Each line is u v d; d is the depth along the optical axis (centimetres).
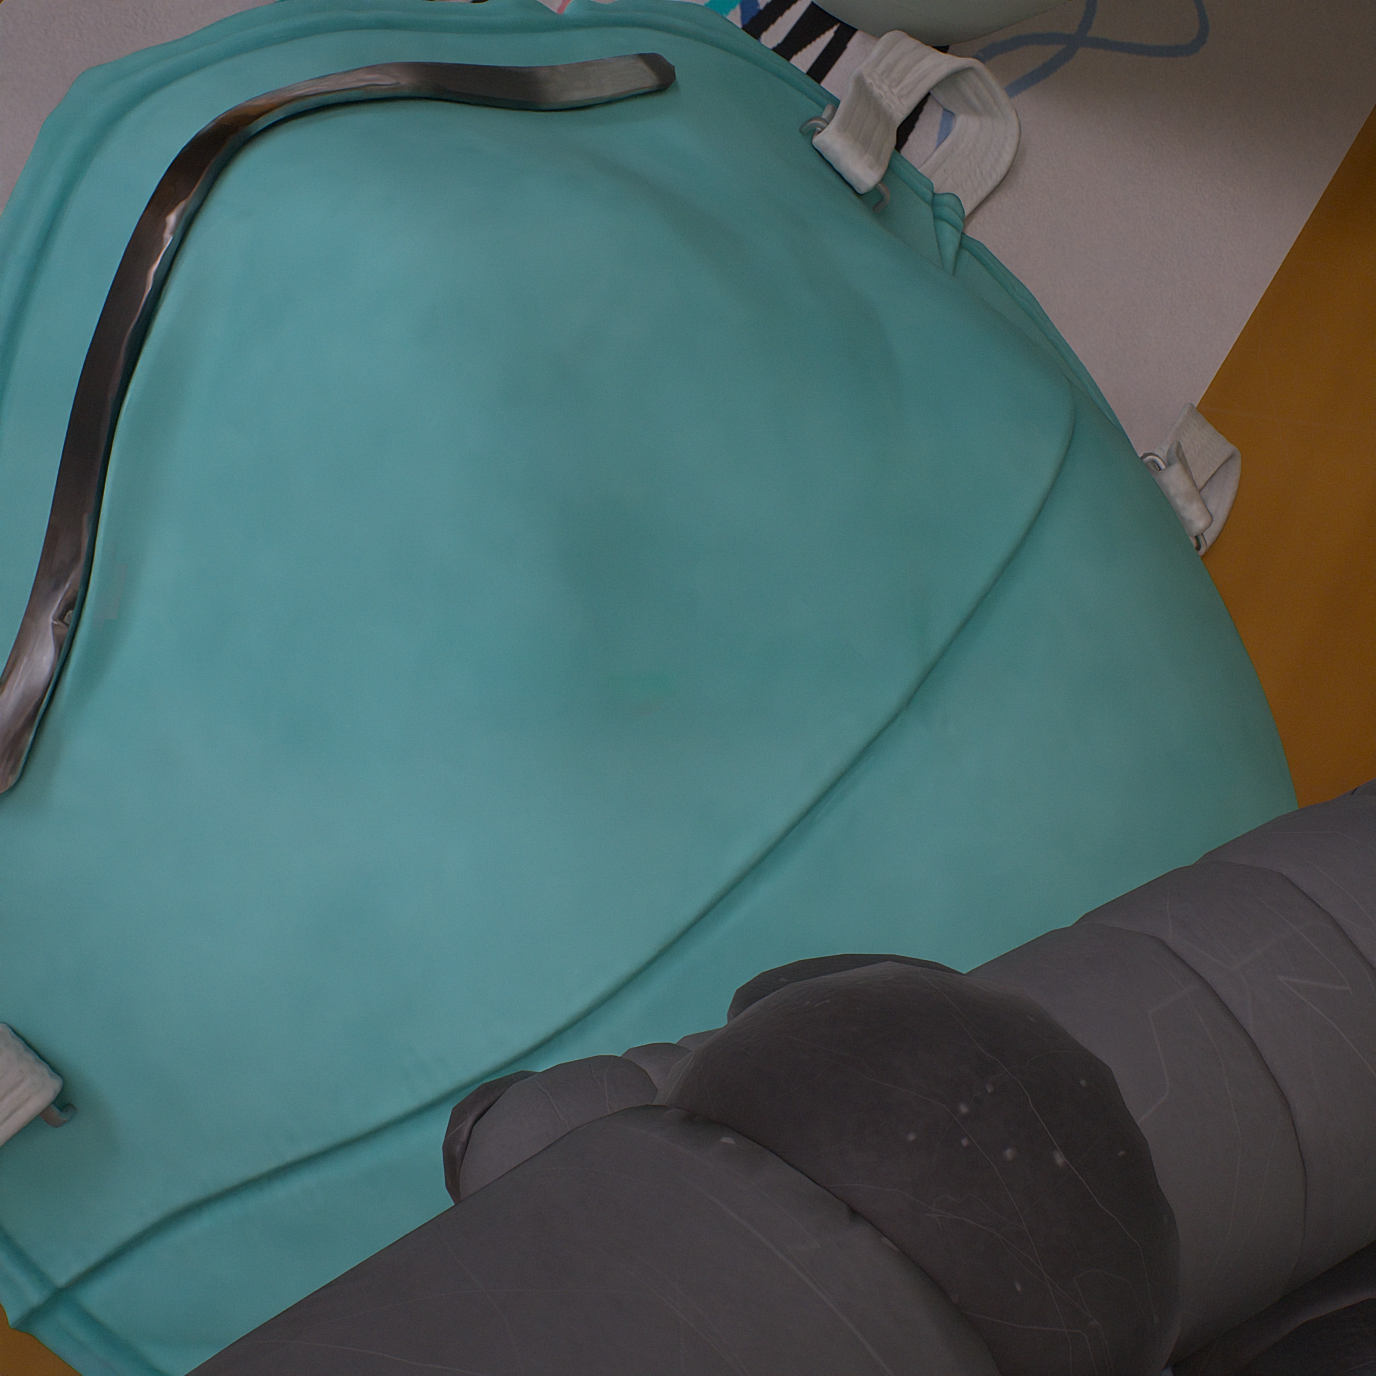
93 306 21.7
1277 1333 11.8
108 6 25.5
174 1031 22.3
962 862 21.7
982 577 22.2
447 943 20.9
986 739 21.9
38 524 22.0
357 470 20.3
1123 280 30.9
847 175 27.3
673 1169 9.7
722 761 20.9
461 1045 21.1
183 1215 23.5
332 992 21.4
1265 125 32.1
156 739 21.8
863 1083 10.0
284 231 20.8
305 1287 23.2
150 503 21.5
